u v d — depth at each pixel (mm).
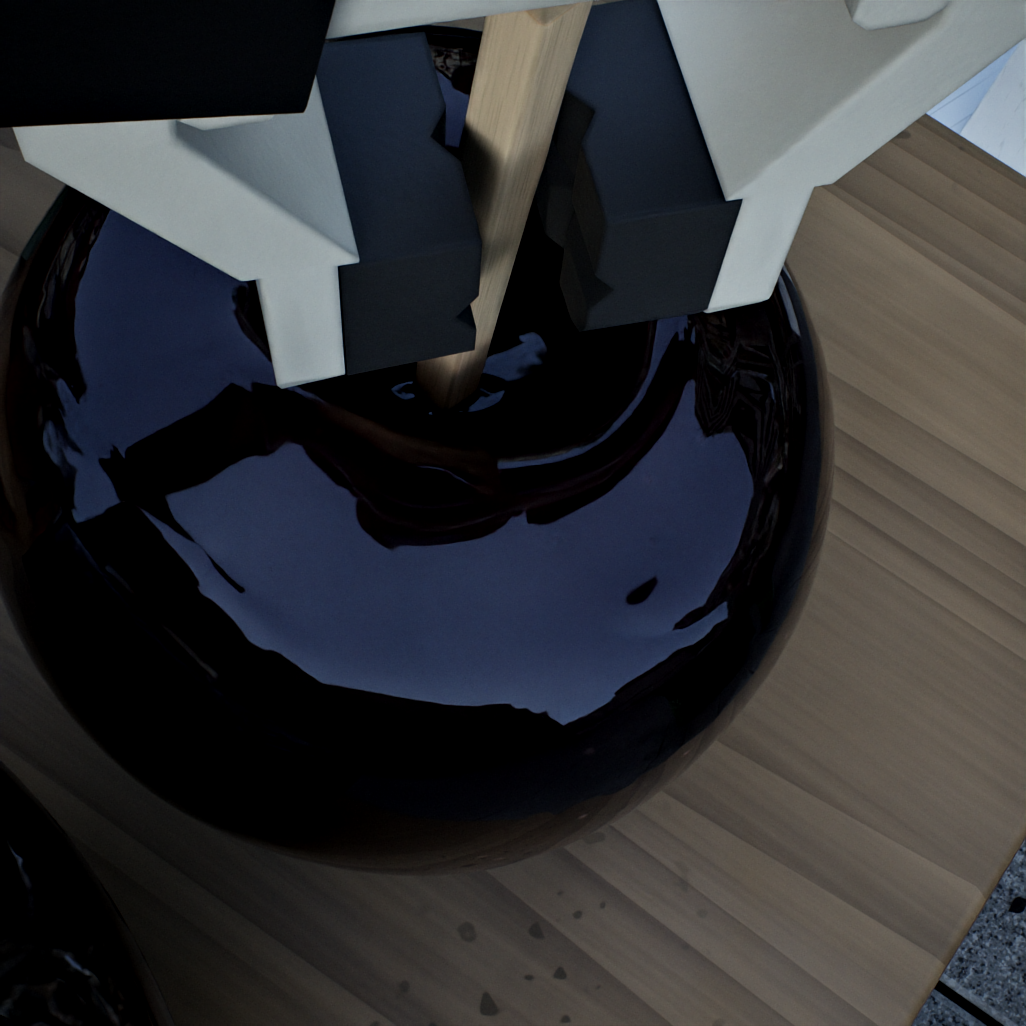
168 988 206
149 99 67
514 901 210
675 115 106
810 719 217
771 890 211
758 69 101
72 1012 121
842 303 230
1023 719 218
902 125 99
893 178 235
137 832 210
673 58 108
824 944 210
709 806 213
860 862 213
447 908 209
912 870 213
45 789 211
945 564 222
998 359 229
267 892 209
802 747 216
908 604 221
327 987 207
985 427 227
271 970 207
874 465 225
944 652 219
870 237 233
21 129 79
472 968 208
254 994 206
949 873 213
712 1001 208
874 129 99
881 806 214
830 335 229
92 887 135
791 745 216
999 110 1026
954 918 211
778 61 100
